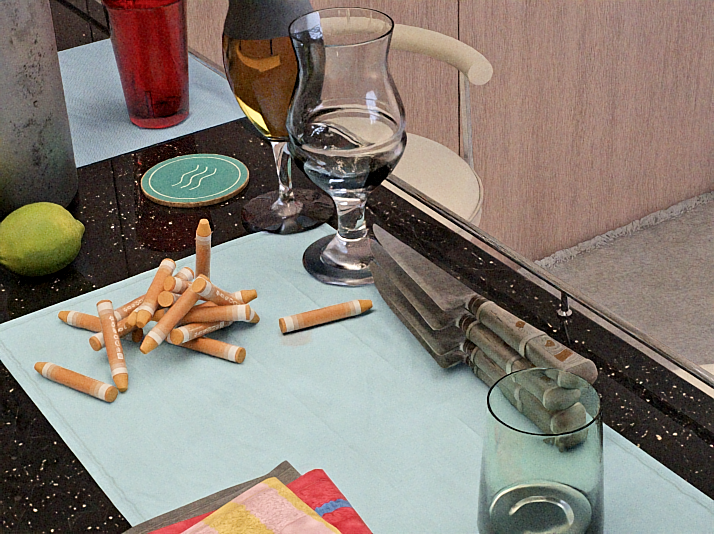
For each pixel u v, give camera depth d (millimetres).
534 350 845
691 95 3039
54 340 986
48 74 1090
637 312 2795
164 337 934
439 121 2651
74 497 836
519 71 2714
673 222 3107
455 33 2580
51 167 1116
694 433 862
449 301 905
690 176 3157
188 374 941
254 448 867
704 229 3074
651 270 2933
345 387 920
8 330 1000
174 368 948
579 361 829
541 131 2820
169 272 978
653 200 3118
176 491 834
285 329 973
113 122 1307
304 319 976
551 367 831
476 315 893
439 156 1793
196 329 949
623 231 3069
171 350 967
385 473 840
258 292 1029
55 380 934
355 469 844
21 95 1065
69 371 930
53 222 1039
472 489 824
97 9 1584
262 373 937
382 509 812
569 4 2715
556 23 2716
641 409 885
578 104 2848
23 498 837
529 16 2668
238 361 944
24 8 1045
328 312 982
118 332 945
